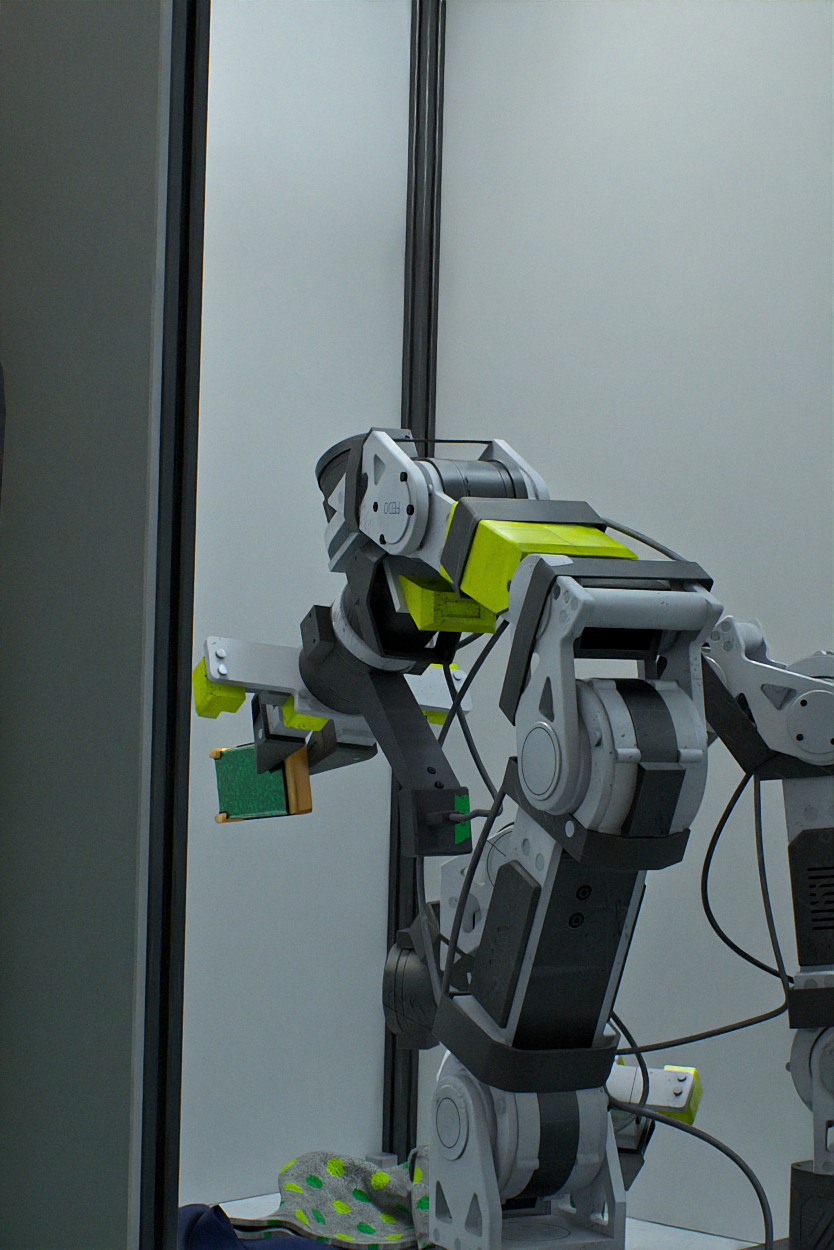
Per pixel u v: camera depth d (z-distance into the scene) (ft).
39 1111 3.386
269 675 4.891
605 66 6.477
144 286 3.289
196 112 3.327
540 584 4.081
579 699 4.056
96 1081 3.313
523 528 4.309
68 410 3.381
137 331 3.296
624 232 6.425
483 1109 4.251
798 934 5.052
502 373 6.676
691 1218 6.217
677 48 6.330
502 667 6.652
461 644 4.799
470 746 4.793
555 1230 4.351
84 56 3.379
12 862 3.434
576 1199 4.398
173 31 3.298
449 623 4.577
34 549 3.420
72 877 3.353
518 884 4.183
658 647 4.179
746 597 6.158
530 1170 4.242
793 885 5.056
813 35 6.068
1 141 3.487
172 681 3.326
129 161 3.315
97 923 3.319
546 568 4.075
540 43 6.619
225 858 6.386
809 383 6.054
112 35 3.343
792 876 5.057
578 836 4.043
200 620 6.317
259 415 6.451
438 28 6.818
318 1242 5.733
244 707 6.427
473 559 4.329
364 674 4.821
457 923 4.294
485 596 4.290
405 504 4.486
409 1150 6.789
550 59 6.596
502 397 6.674
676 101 6.329
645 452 6.366
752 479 6.154
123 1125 3.278
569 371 6.530
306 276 6.564
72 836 3.355
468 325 6.757
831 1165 5.000
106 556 3.324
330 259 6.625
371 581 4.639
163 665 3.298
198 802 6.319
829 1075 4.998
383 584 4.658
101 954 3.313
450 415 6.791
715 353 6.234
